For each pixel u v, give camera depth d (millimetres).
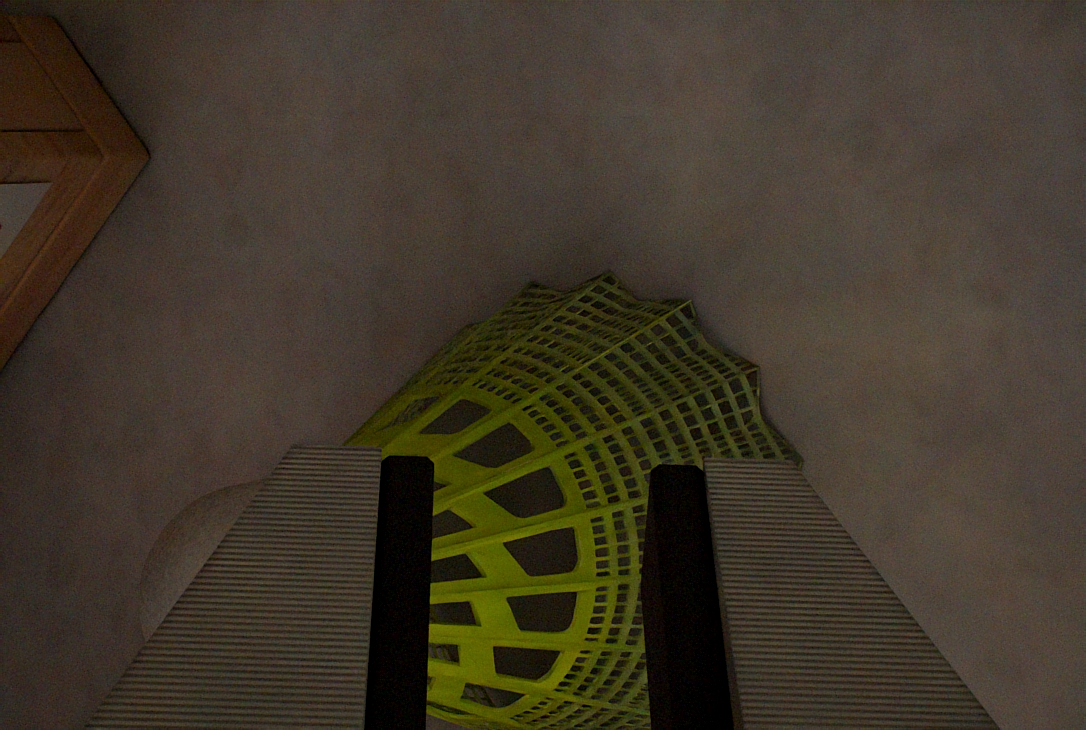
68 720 405
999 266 301
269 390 372
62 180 372
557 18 336
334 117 360
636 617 337
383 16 353
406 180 354
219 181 375
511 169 342
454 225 349
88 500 397
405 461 96
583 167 335
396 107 353
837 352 315
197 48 375
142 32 382
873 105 309
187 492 384
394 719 84
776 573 90
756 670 85
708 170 324
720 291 324
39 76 378
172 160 380
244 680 83
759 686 84
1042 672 302
